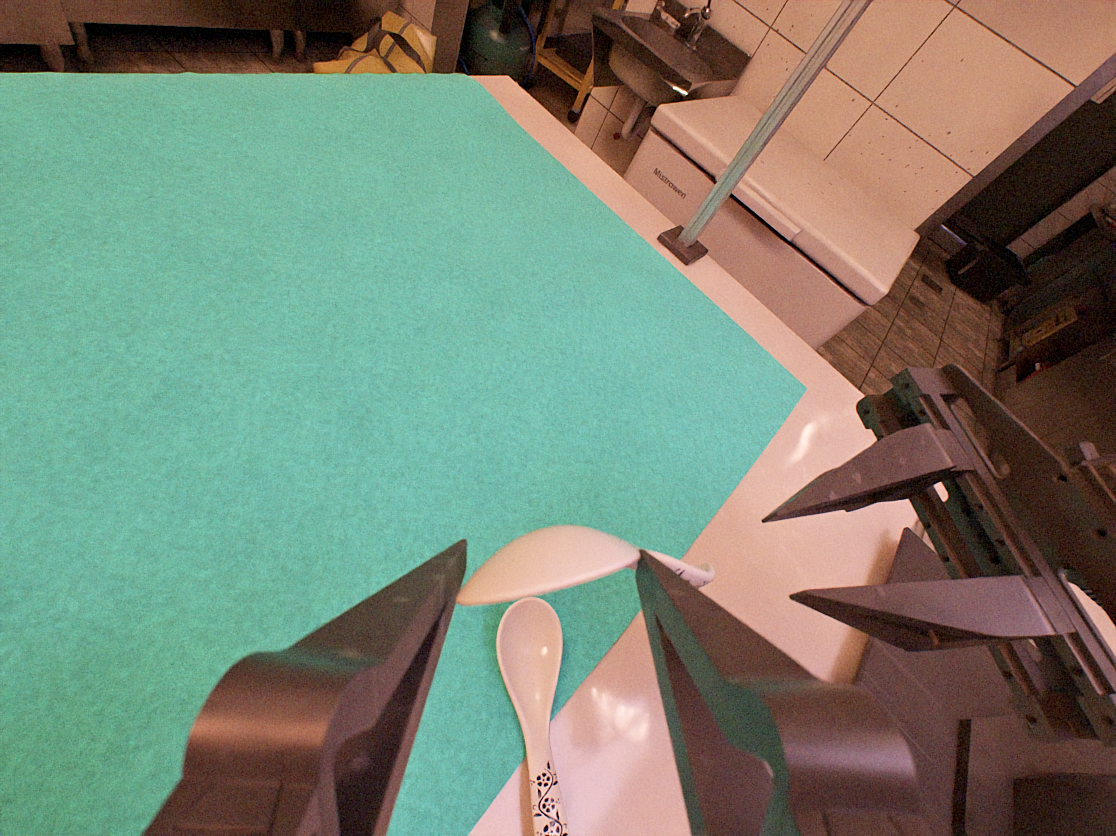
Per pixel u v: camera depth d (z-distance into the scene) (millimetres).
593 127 2040
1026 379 3039
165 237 391
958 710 396
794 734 72
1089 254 3604
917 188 1477
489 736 285
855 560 486
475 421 404
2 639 233
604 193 718
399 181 545
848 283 1148
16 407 288
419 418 386
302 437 342
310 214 466
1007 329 3823
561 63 2886
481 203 581
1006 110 1291
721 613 112
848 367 2584
